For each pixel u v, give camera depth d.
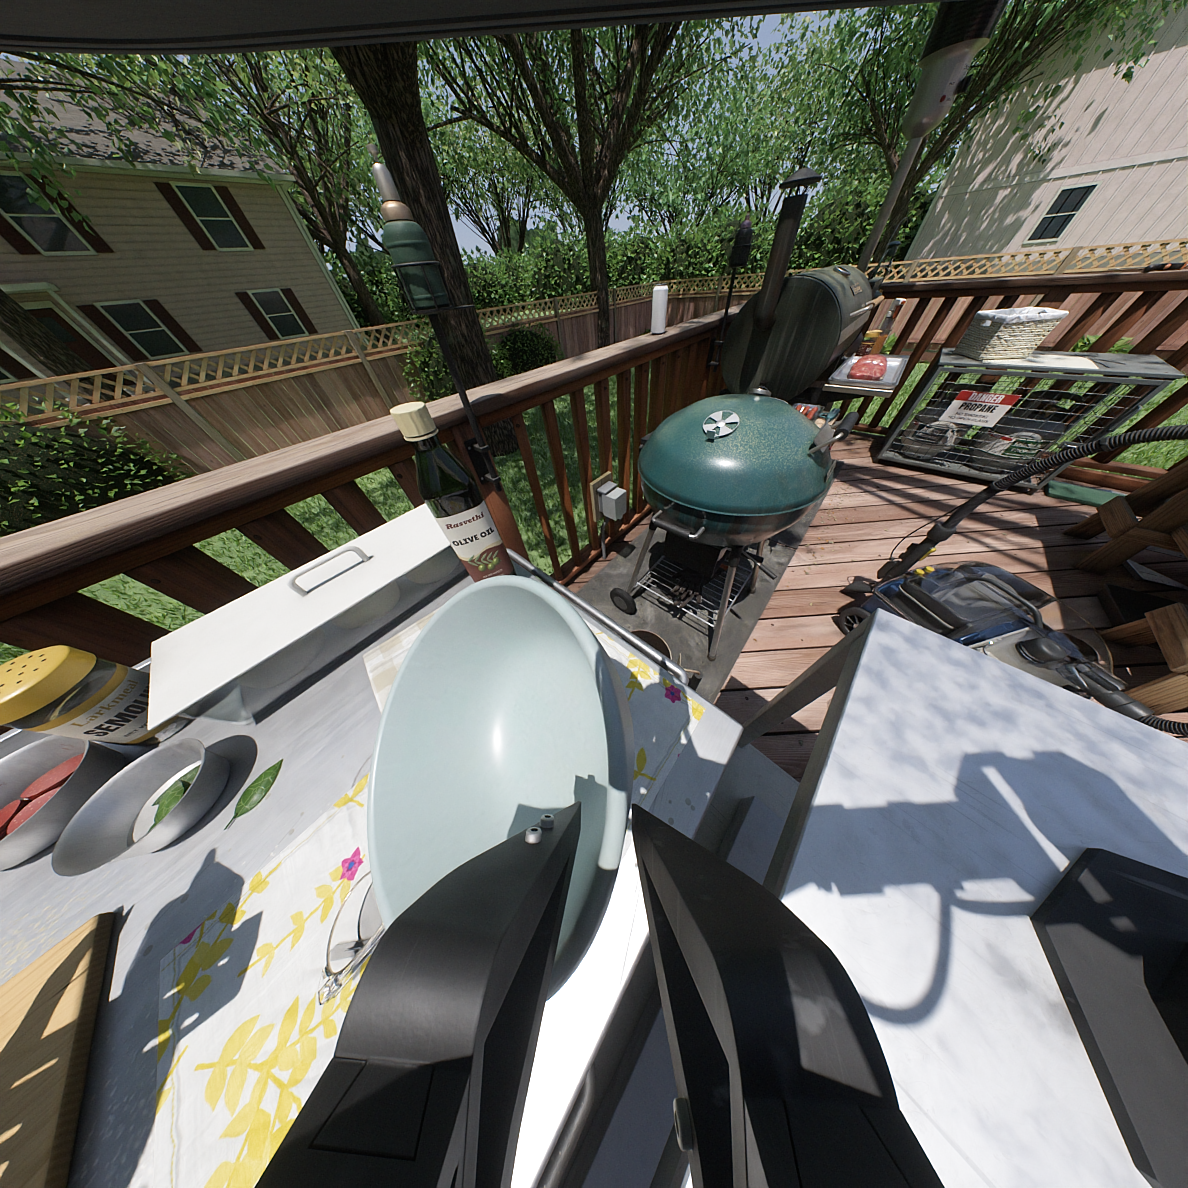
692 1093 0.051
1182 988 0.164
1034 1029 0.168
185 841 0.266
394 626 0.421
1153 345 1.549
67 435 3.078
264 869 0.248
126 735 0.306
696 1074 0.053
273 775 0.296
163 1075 0.184
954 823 0.229
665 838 0.080
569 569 1.562
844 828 0.232
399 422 0.262
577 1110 0.214
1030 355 1.680
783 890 0.212
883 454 2.218
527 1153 0.159
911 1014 0.174
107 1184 0.162
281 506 0.584
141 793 0.285
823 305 1.098
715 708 0.310
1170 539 1.207
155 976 0.212
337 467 0.605
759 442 0.692
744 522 0.745
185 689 0.290
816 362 1.204
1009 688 0.293
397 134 2.366
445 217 2.766
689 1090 0.051
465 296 3.151
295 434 4.513
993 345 1.631
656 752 0.284
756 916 0.050
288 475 0.555
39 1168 0.160
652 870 0.077
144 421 3.511
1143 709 0.711
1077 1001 0.169
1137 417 3.563
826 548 1.632
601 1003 0.190
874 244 1.753
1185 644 0.909
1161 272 1.425
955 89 1.355
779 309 1.183
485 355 3.562
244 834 0.266
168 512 0.469
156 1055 0.190
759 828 0.631
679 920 0.057
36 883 0.254
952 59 1.303
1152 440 0.627
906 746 0.266
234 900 0.236
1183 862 0.207
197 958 0.216
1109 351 5.057
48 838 0.266
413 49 2.053
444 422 0.723
